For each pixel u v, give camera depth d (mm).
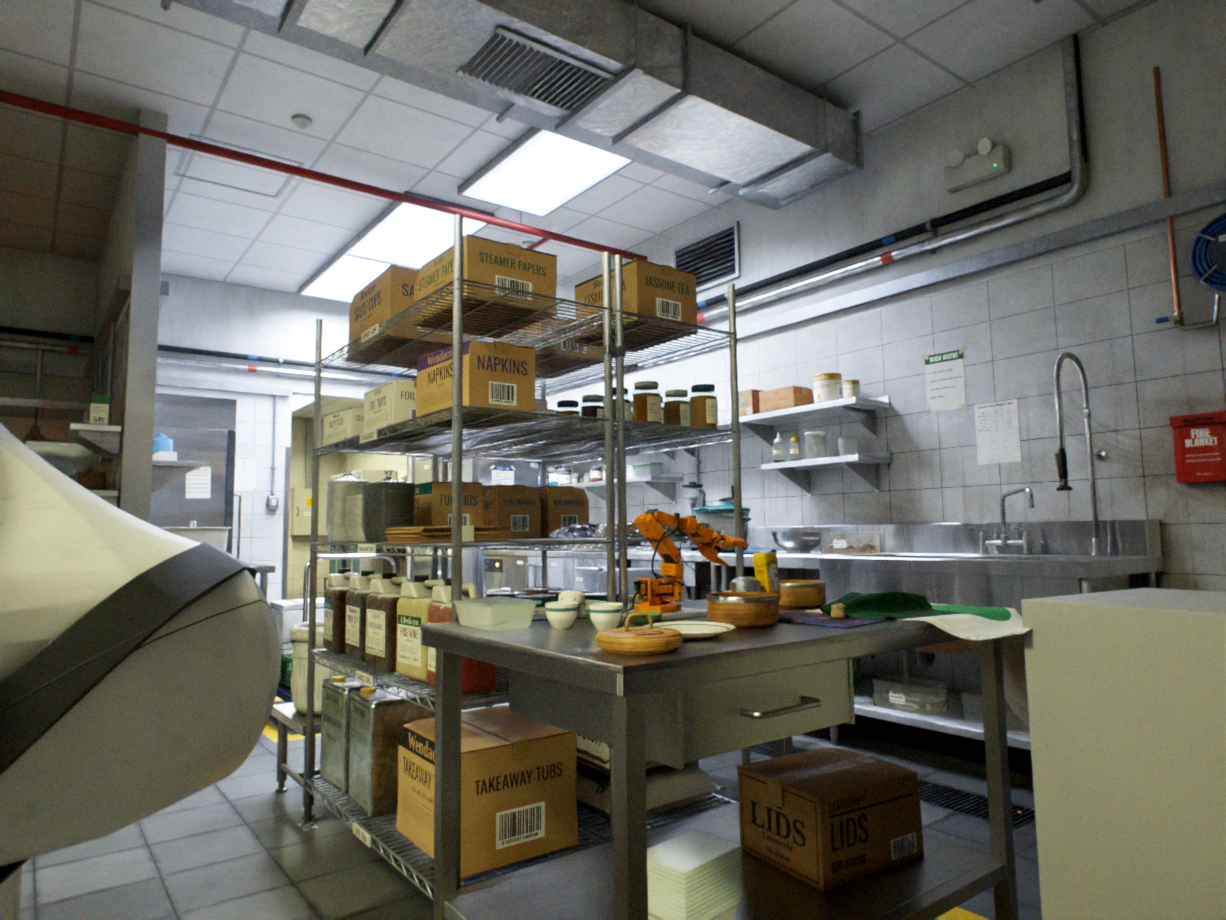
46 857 2482
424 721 2291
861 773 1868
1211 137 3128
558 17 2952
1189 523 3124
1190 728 1294
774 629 1582
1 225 5477
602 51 3068
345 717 2573
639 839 1194
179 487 5290
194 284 6634
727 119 3557
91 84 3797
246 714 287
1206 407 3098
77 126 4181
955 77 3846
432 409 2211
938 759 3386
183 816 2829
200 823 2757
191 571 283
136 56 3582
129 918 2074
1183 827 1297
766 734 1367
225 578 292
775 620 1625
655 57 3239
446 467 3140
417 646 2134
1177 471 3105
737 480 2480
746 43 3553
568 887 1730
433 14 2809
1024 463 3652
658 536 1853
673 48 3308
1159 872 1324
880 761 1958
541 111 3466
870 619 1695
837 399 4298
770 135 3707
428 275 2332
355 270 6357
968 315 3907
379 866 2377
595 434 2307
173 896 2198
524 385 2167
